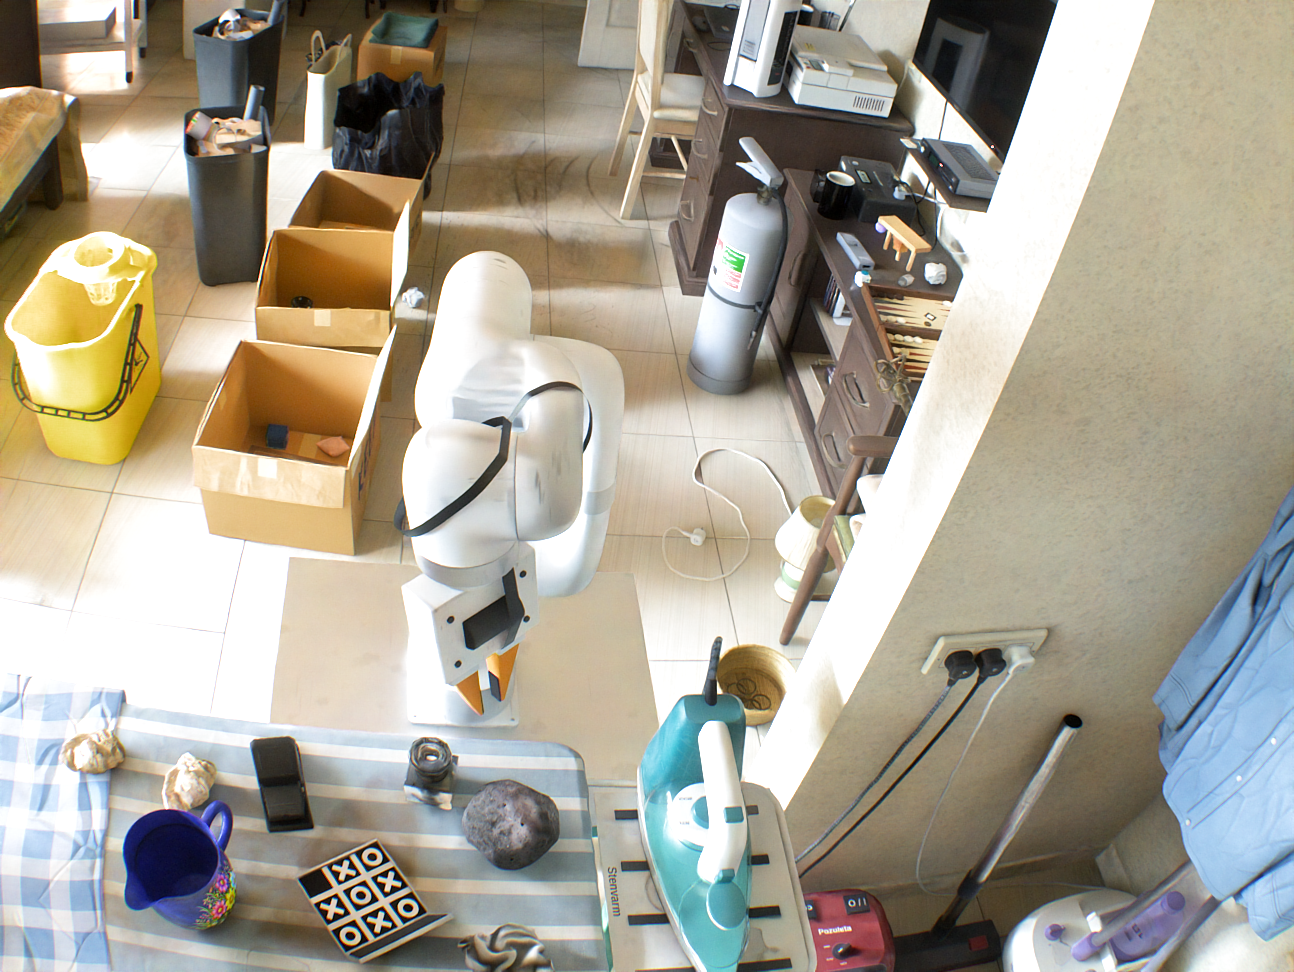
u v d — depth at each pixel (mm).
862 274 2693
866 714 1293
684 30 3975
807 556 2301
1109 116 807
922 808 1527
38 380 2081
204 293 2980
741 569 2507
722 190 3331
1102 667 1343
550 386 698
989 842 1538
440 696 1024
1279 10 756
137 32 4200
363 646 1113
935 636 1203
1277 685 1095
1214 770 1169
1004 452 1020
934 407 1110
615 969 814
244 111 3061
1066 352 951
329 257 2907
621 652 1195
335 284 2965
